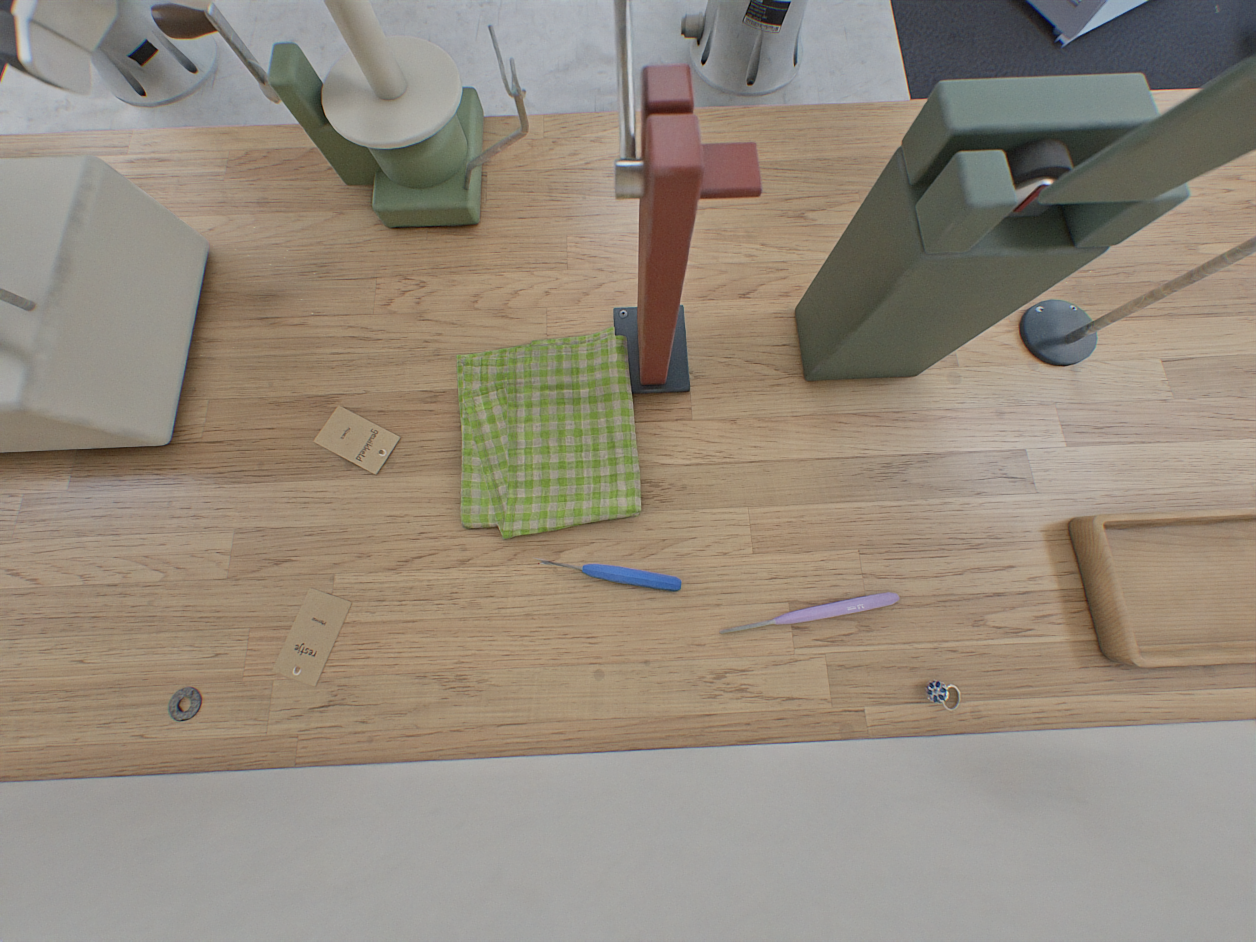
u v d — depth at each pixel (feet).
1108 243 0.757
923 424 1.281
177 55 1.849
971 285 0.861
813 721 1.107
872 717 1.108
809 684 1.126
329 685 1.127
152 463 1.259
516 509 1.196
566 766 1.031
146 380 1.179
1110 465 1.253
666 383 1.283
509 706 1.116
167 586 1.183
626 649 1.145
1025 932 0.535
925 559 1.195
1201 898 0.573
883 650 1.144
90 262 1.066
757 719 1.108
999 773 0.909
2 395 0.941
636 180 0.625
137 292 1.166
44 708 1.116
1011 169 0.724
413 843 0.766
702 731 1.102
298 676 1.129
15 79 1.933
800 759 1.011
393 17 2.011
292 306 1.372
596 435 1.245
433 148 1.260
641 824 0.790
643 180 0.625
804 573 1.188
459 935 0.569
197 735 1.102
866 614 1.164
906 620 1.160
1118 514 1.145
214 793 0.979
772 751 1.059
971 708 1.113
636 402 1.298
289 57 1.120
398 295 1.380
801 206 1.451
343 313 1.366
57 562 1.198
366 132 1.159
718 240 1.422
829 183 1.471
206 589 1.181
